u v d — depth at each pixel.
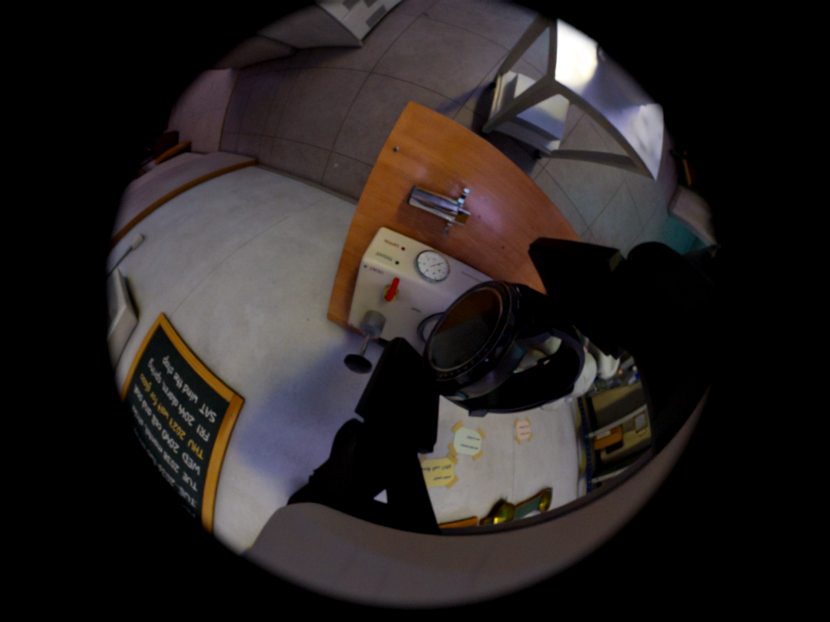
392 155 0.192
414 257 0.251
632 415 0.307
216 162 0.487
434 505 0.241
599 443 0.424
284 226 0.590
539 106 0.309
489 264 0.284
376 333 0.277
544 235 0.228
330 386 0.361
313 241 0.626
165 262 0.166
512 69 0.296
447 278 0.255
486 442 0.431
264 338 0.334
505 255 0.267
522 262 0.268
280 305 0.409
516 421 0.537
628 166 0.136
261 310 0.367
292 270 0.497
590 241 0.889
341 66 0.365
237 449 0.141
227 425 0.153
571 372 0.052
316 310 0.466
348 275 0.344
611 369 0.171
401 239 0.256
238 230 0.442
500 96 0.377
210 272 0.304
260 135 0.630
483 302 0.058
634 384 0.502
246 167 0.708
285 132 0.667
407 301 0.264
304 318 0.431
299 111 0.571
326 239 0.672
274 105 0.476
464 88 0.480
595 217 0.760
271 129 0.621
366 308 0.288
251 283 0.386
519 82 0.255
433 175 0.206
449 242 0.270
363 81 0.476
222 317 0.281
